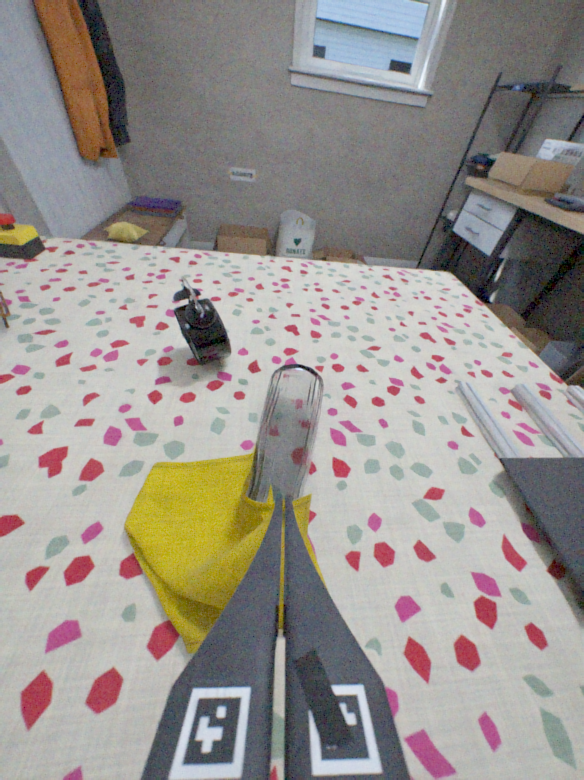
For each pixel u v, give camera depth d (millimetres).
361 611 255
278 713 207
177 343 489
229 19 1666
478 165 2055
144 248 750
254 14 1659
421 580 277
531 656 246
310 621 107
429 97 1976
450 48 1813
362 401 441
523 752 207
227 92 1888
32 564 252
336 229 2588
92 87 1413
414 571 282
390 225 2596
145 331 503
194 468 331
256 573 129
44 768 179
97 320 509
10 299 524
